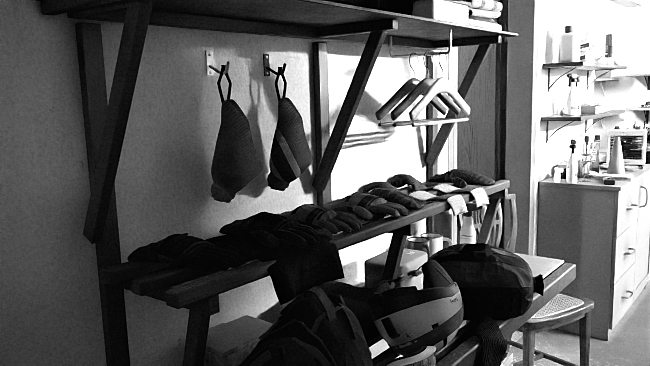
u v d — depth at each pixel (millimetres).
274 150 1531
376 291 1490
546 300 1868
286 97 1570
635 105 5362
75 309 1212
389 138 2108
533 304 1771
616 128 3937
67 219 1184
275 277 1205
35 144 1123
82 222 1210
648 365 2977
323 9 1327
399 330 1348
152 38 1308
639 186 3558
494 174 3396
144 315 1345
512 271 1587
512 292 1576
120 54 1036
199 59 1415
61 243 1178
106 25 1219
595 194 3208
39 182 1134
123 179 1277
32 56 1107
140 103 1296
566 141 3764
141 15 991
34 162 1124
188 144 1408
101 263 1228
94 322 1248
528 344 2445
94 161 1193
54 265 1170
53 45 1136
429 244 2181
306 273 1288
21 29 1087
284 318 1118
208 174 1463
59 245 1175
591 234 3251
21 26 1087
